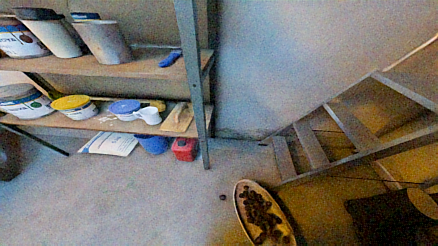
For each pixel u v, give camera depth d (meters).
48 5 0.527
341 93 0.632
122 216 0.748
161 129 0.650
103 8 0.519
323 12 0.471
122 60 0.428
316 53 0.578
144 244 0.663
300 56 0.593
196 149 1.024
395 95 0.704
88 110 0.691
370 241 0.657
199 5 0.486
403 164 0.837
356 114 0.832
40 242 0.661
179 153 0.896
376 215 0.647
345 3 0.448
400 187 0.751
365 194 0.862
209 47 0.590
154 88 0.811
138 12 0.519
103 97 0.848
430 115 0.751
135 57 0.485
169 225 0.722
